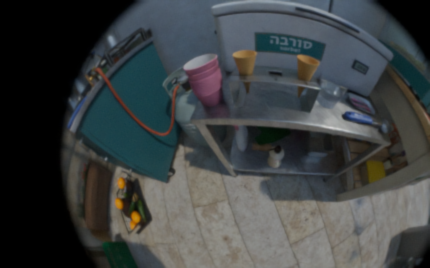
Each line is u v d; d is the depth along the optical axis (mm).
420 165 121
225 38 232
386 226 565
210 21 318
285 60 297
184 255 596
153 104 511
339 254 569
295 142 738
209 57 217
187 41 411
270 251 639
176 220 708
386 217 607
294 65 308
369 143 704
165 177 702
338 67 267
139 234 602
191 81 214
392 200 662
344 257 547
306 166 679
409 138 187
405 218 507
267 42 245
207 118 285
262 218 732
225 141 946
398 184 235
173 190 798
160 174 649
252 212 748
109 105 199
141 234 608
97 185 500
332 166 673
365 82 269
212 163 880
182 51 470
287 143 736
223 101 306
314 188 795
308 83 217
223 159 544
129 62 211
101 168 612
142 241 578
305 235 671
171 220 704
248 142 722
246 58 182
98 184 523
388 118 689
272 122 283
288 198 777
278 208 754
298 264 581
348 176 663
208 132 349
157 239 620
